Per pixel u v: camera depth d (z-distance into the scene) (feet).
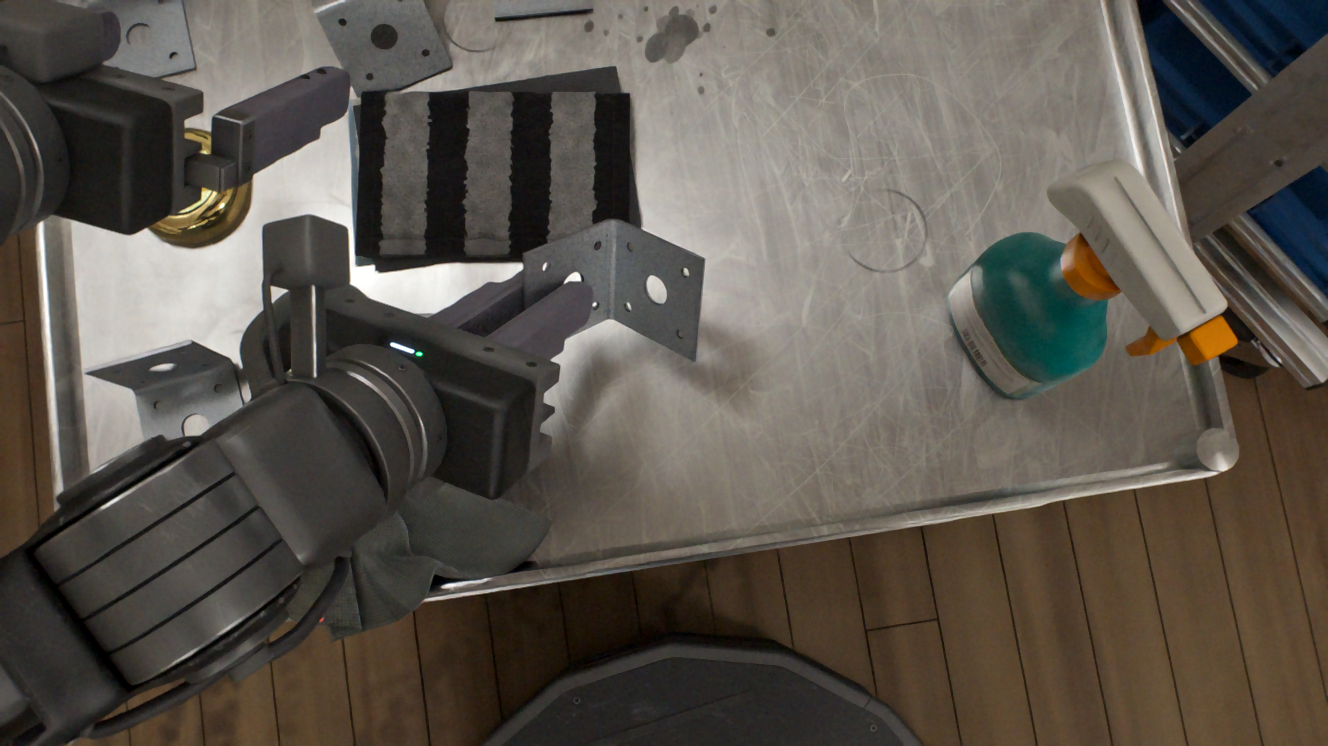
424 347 1.654
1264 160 3.495
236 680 1.318
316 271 1.414
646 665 3.953
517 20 2.420
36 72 1.406
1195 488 4.875
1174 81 3.902
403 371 1.558
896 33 2.419
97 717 1.248
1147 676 4.761
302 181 2.367
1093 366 2.317
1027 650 4.775
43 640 1.226
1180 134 4.098
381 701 4.735
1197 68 4.130
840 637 4.780
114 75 1.494
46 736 1.226
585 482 2.279
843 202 2.365
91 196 1.434
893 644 4.776
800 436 2.294
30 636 1.221
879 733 3.923
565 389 2.306
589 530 2.266
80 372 2.306
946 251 2.350
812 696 3.940
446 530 2.244
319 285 1.457
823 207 2.363
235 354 2.314
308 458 1.381
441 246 2.308
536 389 1.633
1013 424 2.299
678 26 2.416
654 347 2.319
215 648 1.237
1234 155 3.597
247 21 2.418
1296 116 3.251
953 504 2.262
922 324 2.328
